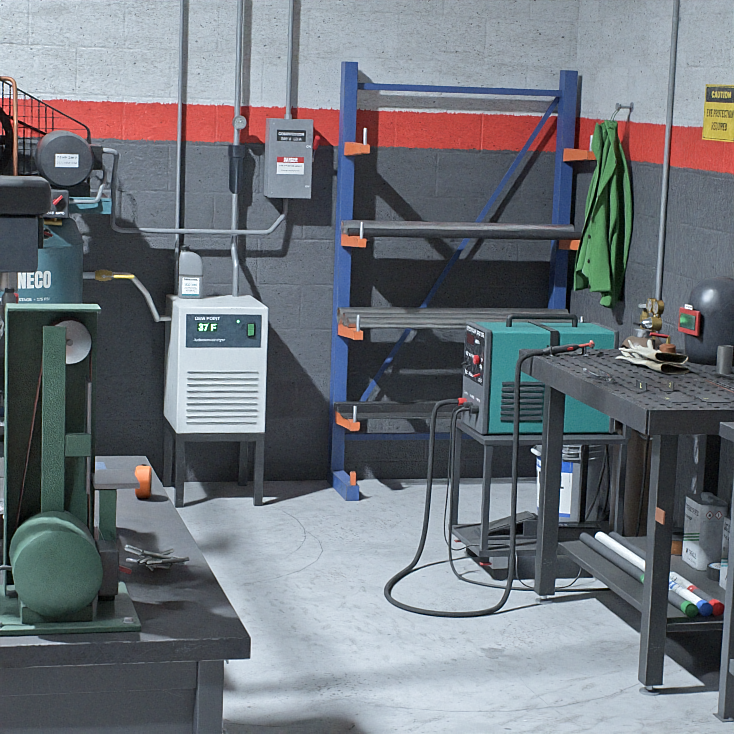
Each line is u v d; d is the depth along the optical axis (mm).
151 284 8209
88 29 7973
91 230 8111
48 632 3119
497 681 5743
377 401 8407
